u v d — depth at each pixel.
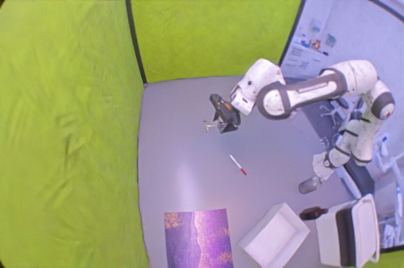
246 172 0.672
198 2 0.592
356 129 0.427
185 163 0.674
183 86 1.006
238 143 0.764
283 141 0.798
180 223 0.514
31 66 0.081
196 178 0.637
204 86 1.023
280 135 0.822
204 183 0.626
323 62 2.410
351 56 1.635
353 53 1.555
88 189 0.240
